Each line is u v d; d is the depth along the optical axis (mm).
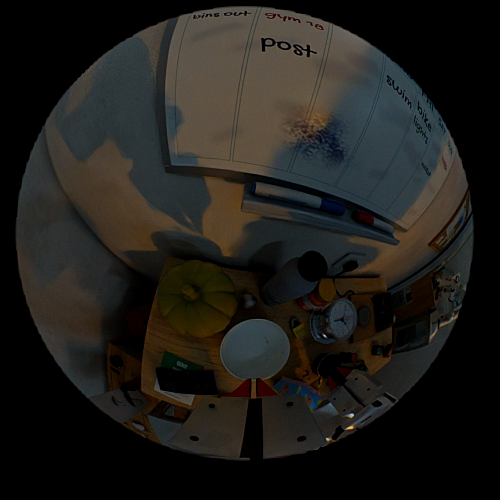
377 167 118
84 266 339
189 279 235
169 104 93
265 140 130
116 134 115
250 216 248
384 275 472
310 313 337
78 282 285
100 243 458
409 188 115
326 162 138
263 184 151
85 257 350
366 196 160
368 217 160
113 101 67
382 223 163
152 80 65
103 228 350
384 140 85
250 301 307
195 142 135
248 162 155
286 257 356
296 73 62
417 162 74
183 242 346
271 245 316
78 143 92
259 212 150
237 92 88
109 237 401
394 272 448
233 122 116
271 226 264
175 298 208
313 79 63
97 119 77
